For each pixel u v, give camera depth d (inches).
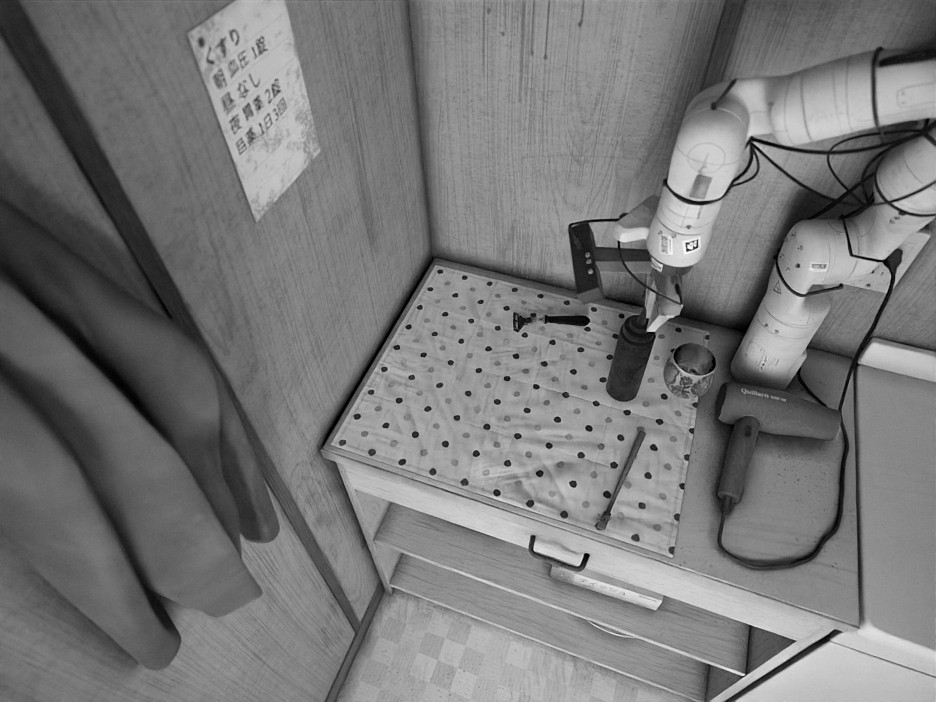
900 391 42.34
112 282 17.21
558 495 37.75
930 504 37.13
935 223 35.32
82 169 19.07
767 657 42.82
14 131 16.88
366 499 48.83
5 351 14.73
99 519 18.21
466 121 41.04
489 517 40.10
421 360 44.56
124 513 20.20
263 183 27.70
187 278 24.76
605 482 38.25
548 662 59.85
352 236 37.31
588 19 33.64
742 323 45.65
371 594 60.71
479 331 46.22
